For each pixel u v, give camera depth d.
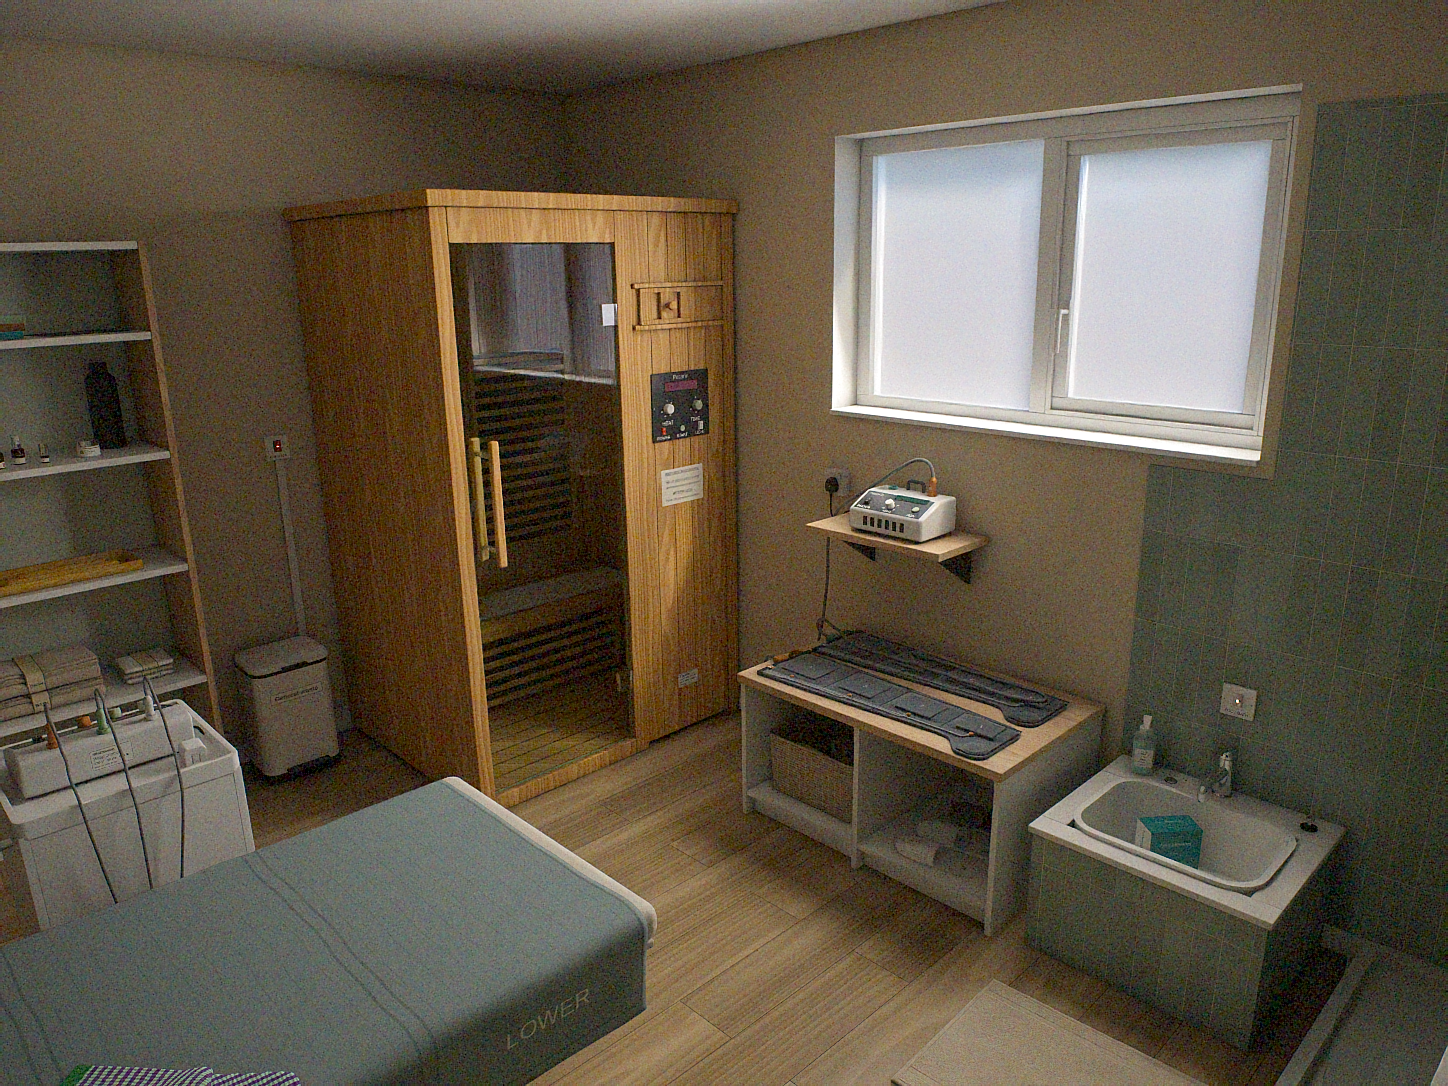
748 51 3.406
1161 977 2.422
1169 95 2.513
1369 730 2.468
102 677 3.127
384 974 1.633
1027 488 3.028
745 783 3.339
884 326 3.472
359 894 1.845
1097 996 2.496
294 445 3.688
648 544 3.655
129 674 3.205
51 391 3.106
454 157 3.912
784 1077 2.267
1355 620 2.443
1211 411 2.742
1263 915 2.217
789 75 3.347
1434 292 2.192
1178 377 2.804
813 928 2.781
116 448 3.150
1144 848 2.621
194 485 3.471
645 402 3.523
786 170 3.438
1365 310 2.296
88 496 3.233
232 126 3.341
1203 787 2.603
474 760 3.313
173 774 1.969
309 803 3.470
